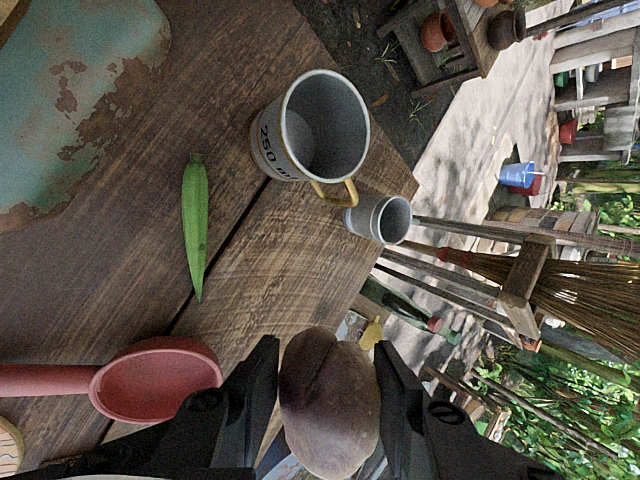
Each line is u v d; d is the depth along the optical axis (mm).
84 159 107
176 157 170
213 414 55
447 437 51
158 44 102
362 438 73
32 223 100
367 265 311
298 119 211
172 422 51
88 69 87
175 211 177
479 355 3204
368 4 1102
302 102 185
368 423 74
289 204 229
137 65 99
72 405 162
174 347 163
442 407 62
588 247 1657
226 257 206
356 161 168
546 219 2034
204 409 57
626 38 2026
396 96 1329
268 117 150
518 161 2540
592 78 2461
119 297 167
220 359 223
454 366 2763
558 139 3255
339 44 1066
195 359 198
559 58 2473
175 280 186
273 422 278
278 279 240
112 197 153
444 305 2236
